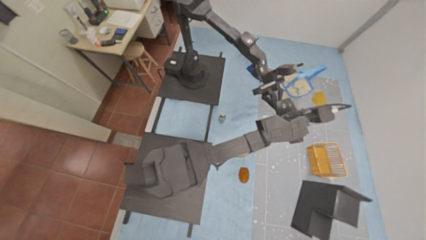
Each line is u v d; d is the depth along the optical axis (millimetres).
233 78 884
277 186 659
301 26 920
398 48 657
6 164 1446
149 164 264
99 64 1468
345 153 725
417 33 591
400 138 603
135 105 1752
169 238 574
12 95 713
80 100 1389
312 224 509
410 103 586
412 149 558
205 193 642
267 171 684
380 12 736
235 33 456
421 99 553
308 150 724
